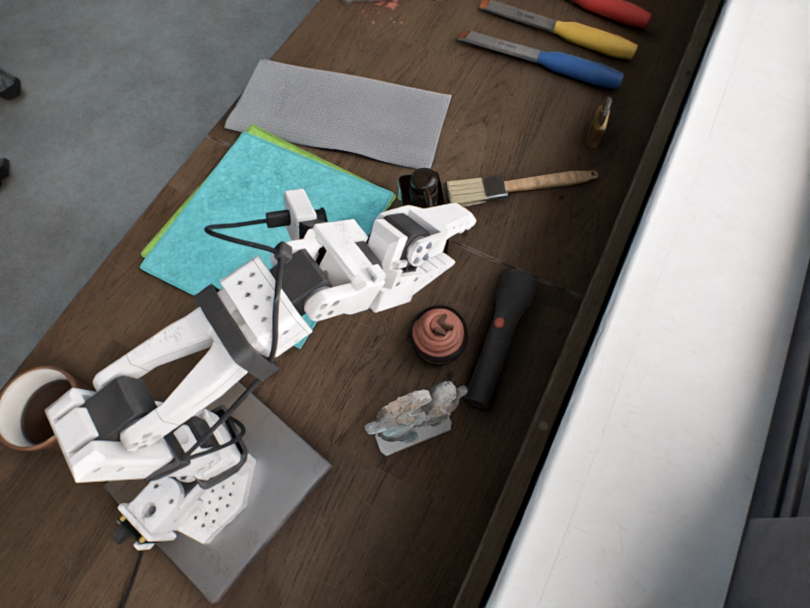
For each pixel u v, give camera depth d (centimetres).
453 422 56.9
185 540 51.2
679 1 81.9
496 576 52.4
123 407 30.7
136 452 32.6
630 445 36.2
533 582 33.0
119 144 187.5
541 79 75.9
